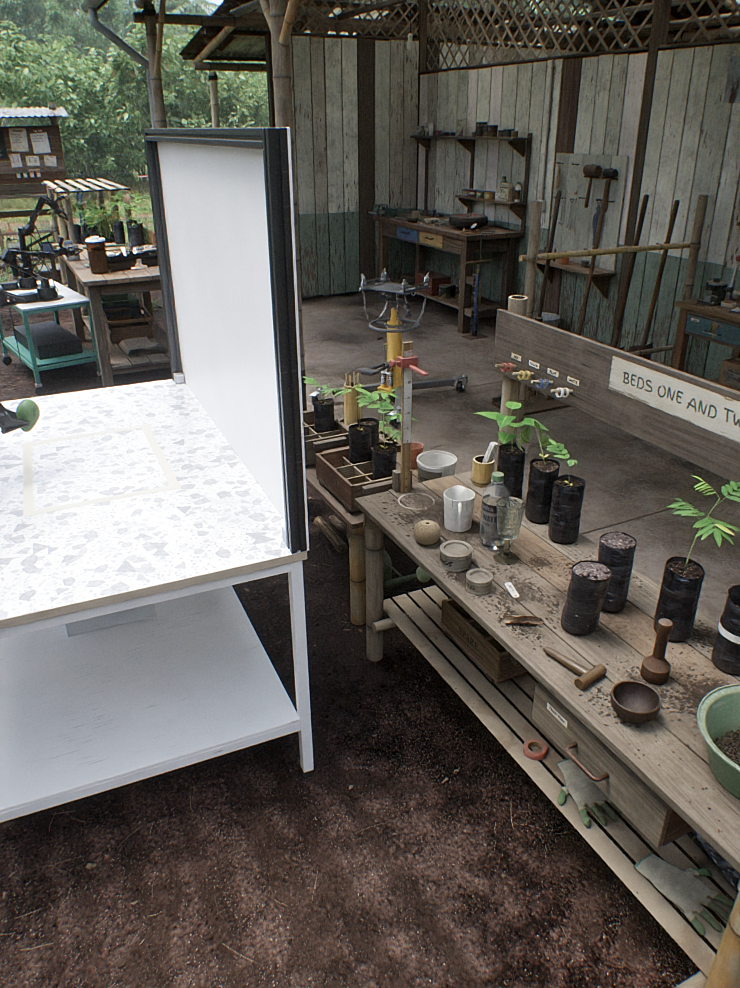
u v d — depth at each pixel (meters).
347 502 2.662
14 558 1.812
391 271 8.300
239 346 2.095
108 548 1.856
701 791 1.352
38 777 1.878
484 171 6.932
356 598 2.793
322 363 5.931
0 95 17.378
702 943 1.514
